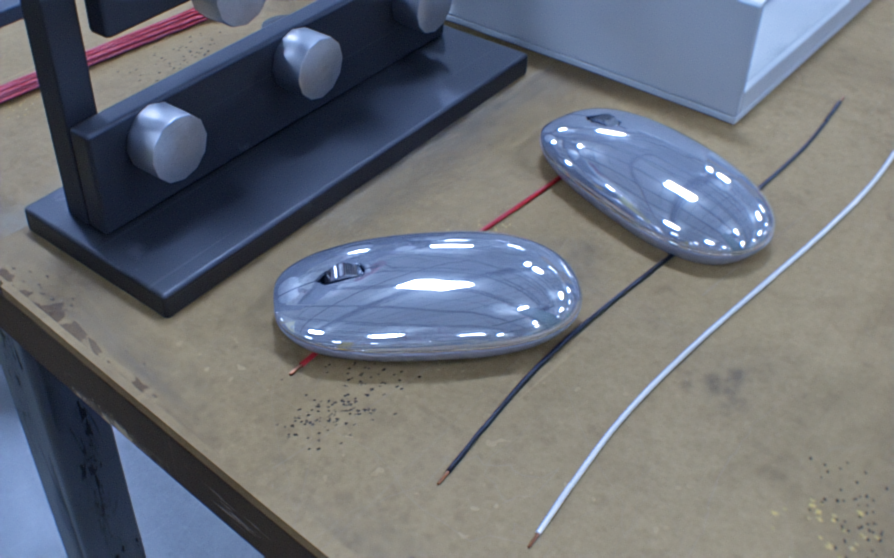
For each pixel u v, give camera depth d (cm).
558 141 43.9
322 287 36.5
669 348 36.5
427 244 37.3
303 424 34.4
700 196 39.6
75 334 38.2
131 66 54.1
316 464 33.1
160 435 35.5
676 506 31.2
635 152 41.6
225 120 43.1
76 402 64.6
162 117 38.8
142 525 129.9
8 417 145.0
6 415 145.3
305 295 36.5
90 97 38.7
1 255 42.1
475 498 31.8
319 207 42.9
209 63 41.8
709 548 30.0
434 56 51.1
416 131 46.2
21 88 51.8
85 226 41.4
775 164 45.1
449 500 31.8
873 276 39.0
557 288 36.3
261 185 43.1
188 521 130.2
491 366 36.2
